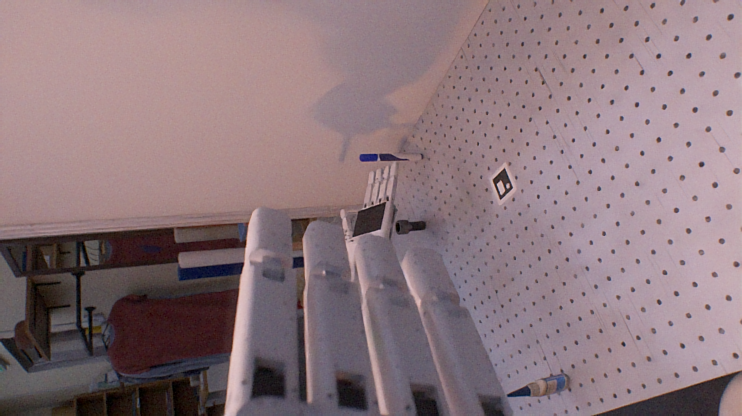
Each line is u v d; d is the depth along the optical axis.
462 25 0.886
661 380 0.615
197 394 5.257
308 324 0.151
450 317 0.166
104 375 4.865
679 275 0.579
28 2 0.662
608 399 0.680
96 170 0.975
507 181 0.839
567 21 0.704
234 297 3.440
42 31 0.702
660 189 0.594
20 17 0.677
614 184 0.651
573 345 0.730
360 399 0.126
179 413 5.718
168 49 0.778
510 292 0.850
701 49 0.542
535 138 0.774
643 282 0.621
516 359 0.846
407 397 0.130
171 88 0.846
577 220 0.709
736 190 0.518
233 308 3.378
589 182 0.686
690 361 0.574
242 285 0.152
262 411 0.101
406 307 0.162
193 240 2.579
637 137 0.617
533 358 0.809
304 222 2.741
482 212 0.906
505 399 0.143
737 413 0.887
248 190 1.162
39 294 3.018
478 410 0.136
